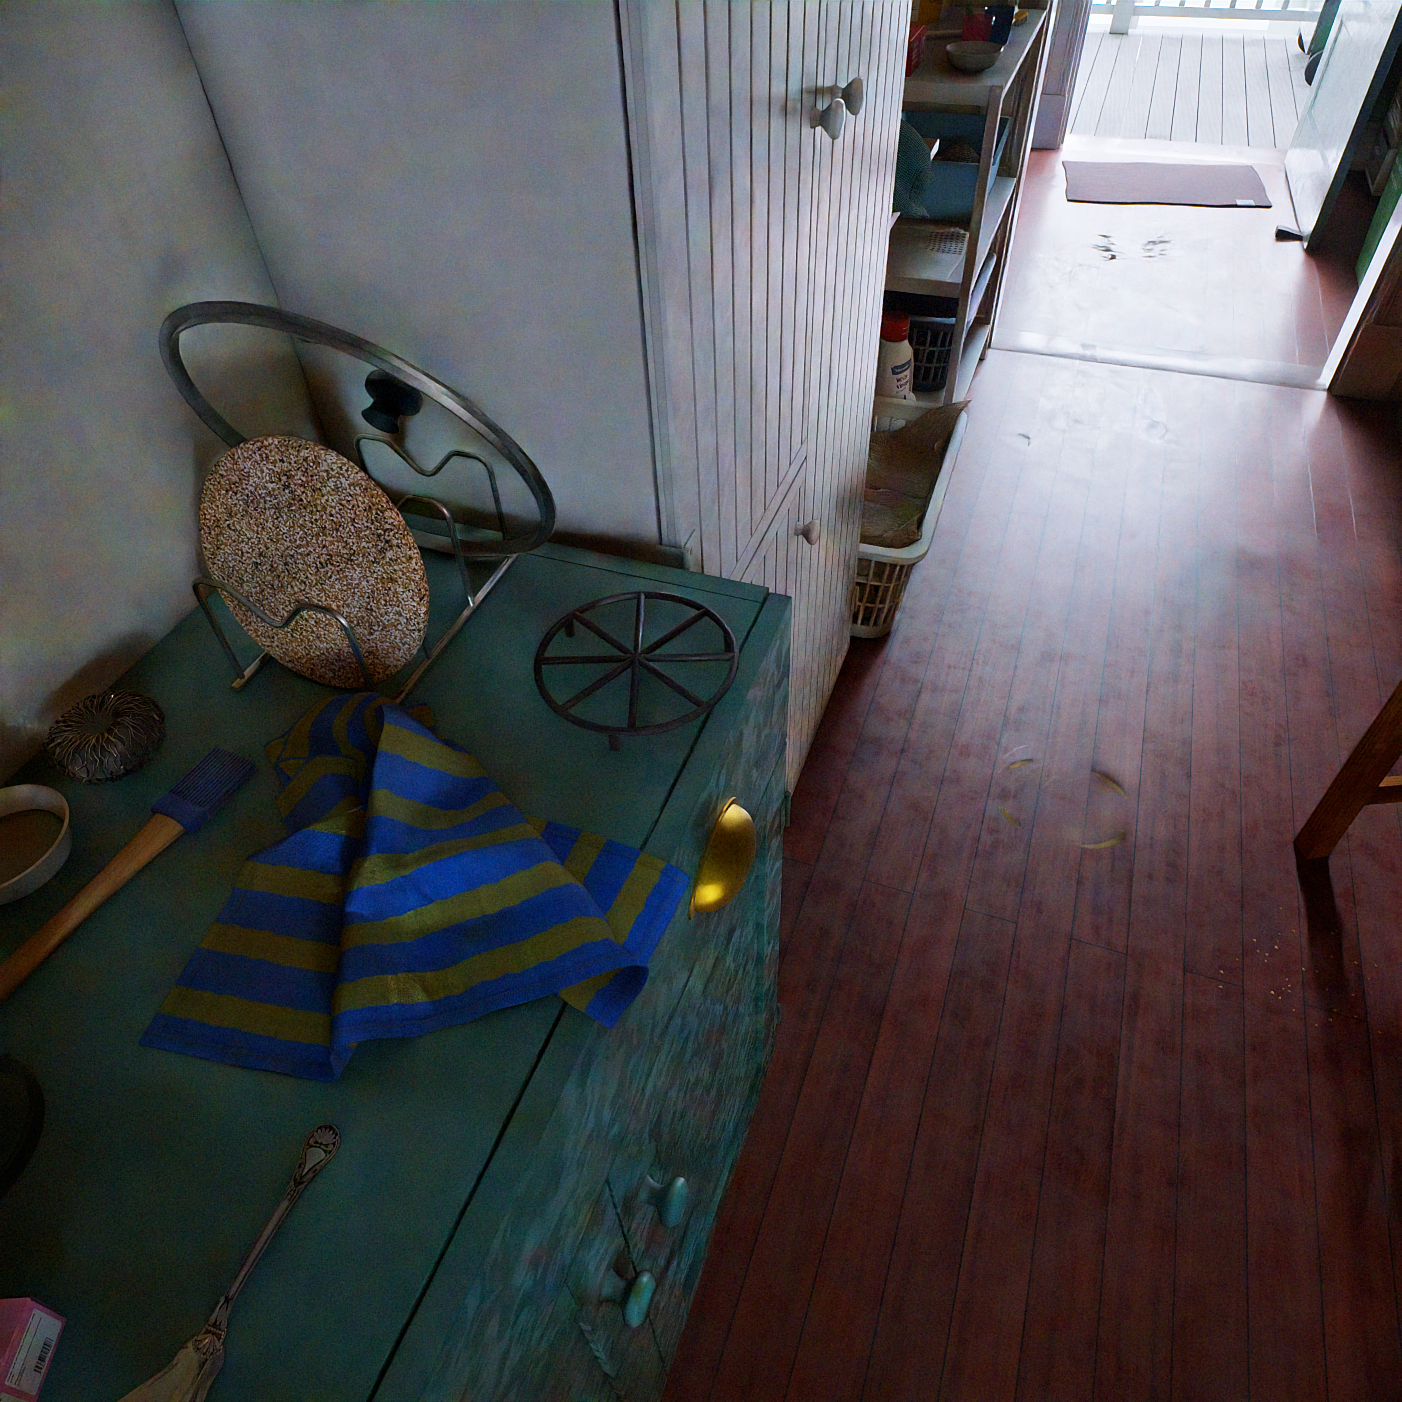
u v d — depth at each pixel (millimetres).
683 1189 721
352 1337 424
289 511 641
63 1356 423
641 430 749
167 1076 509
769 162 812
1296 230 3388
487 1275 455
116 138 631
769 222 846
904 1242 1246
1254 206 3584
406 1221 456
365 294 754
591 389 740
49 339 619
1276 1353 1149
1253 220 3502
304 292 773
